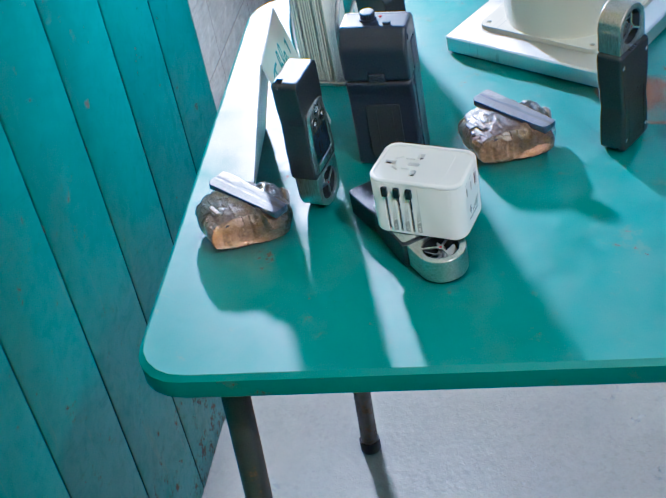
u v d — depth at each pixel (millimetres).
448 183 942
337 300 972
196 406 1771
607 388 1828
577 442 1757
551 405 1819
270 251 1034
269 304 981
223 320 975
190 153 1782
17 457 1232
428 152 976
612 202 1014
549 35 1181
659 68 1158
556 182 1047
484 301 945
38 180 1297
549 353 891
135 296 1555
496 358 896
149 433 1587
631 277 940
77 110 1400
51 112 1333
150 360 952
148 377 950
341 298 974
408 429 1825
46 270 1309
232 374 926
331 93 1214
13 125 1246
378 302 963
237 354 942
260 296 991
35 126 1295
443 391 1874
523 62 1184
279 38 1093
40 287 1294
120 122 1525
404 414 1850
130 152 1554
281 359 930
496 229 1010
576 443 1755
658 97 1119
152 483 1591
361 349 925
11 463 1219
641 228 983
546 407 1817
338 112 1185
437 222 962
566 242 984
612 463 1718
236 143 1171
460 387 905
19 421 1238
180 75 1749
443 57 1234
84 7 1429
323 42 1198
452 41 1227
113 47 1511
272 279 1005
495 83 1182
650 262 950
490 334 916
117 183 1509
